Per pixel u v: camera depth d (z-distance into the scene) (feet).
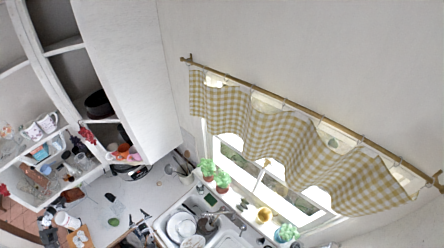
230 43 1.434
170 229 3.351
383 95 0.769
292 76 1.186
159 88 2.634
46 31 1.874
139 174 4.047
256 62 1.353
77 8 1.221
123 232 3.127
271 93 1.276
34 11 1.531
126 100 2.259
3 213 4.307
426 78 0.527
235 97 1.752
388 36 0.601
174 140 3.630
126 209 3.565
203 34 1.605
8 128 1.470
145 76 2.319
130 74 2.113
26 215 4.786
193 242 3.299
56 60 2.263
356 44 0.757
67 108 2.153
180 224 3.520
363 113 0.919
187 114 2.934
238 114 1.904
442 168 0.567
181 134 3.733
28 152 1.812
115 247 4.521
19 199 1.784
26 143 1.884
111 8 1.475
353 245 1.361
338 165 1.220
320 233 1.916
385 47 0.642
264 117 1.317
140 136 2.801
